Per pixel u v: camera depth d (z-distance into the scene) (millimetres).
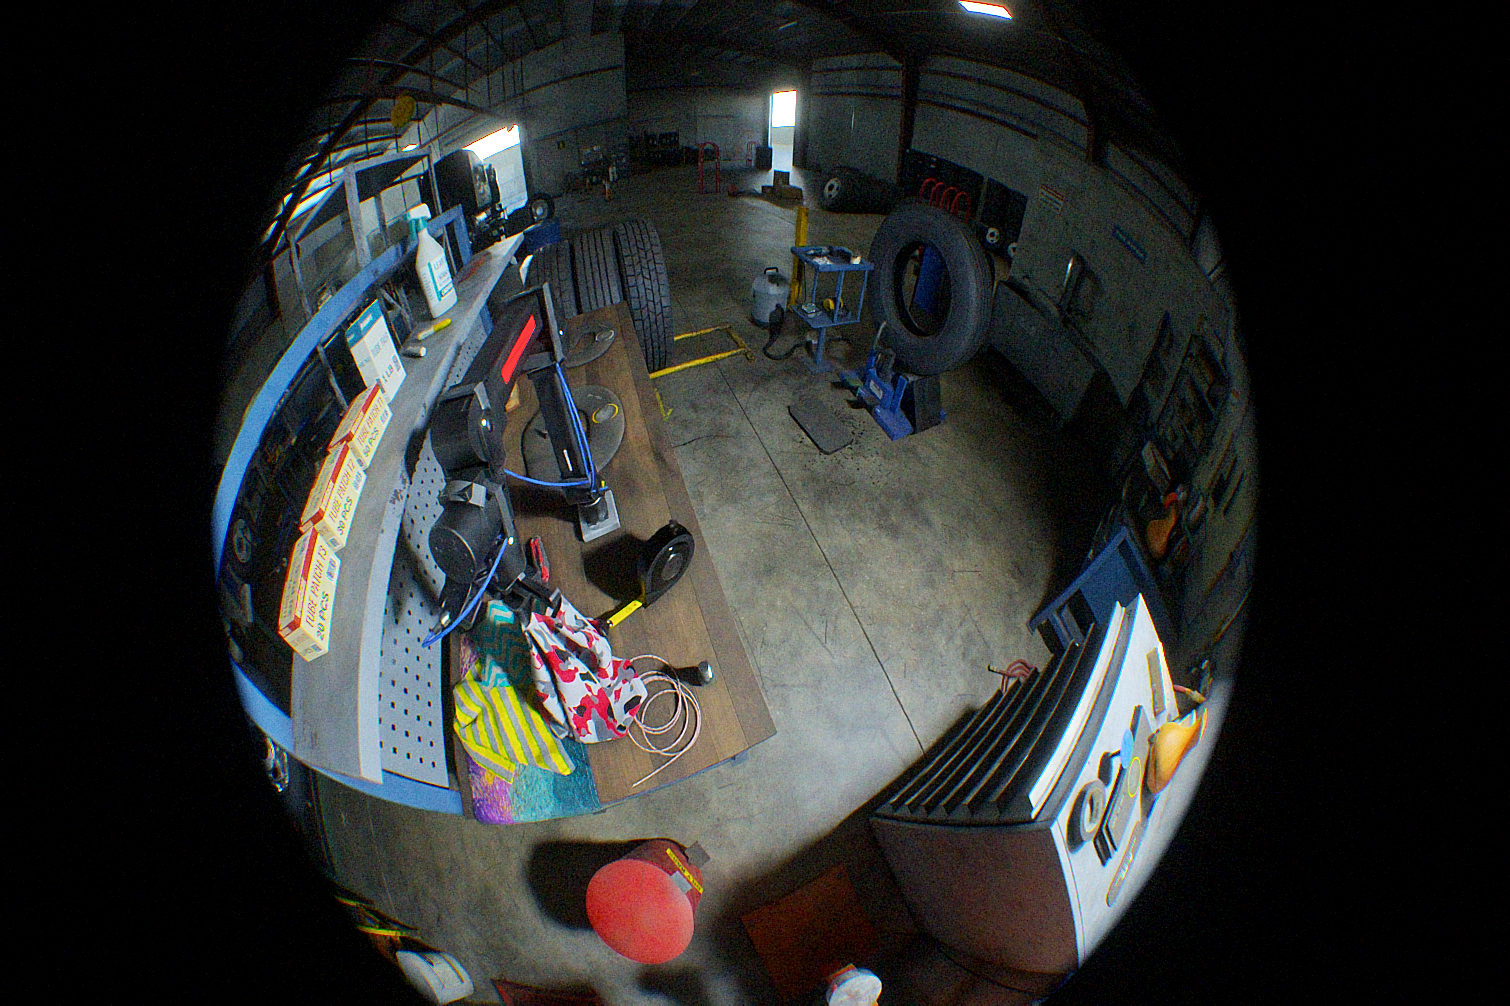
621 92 11259
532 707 480
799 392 2466
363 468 262
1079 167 1243
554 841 857
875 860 851
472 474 270
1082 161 1158
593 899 517
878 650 1391
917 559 1660
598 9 5818
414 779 272
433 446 241
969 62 5255
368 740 108
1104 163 2669
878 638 1424
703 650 586
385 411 312
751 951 647
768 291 2730
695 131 18358
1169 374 1008
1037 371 2494
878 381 2260
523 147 10870
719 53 13342
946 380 2706
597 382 1061
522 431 927
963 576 1584
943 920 449
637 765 461
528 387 1066
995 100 5449
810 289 3696
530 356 447
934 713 1191
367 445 266
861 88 10916
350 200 294
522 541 703
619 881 563
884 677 1315
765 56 11895
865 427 2260
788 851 915
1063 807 223
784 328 3057
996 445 2221
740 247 4682
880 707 1239
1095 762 239
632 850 823
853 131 12994
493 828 812
